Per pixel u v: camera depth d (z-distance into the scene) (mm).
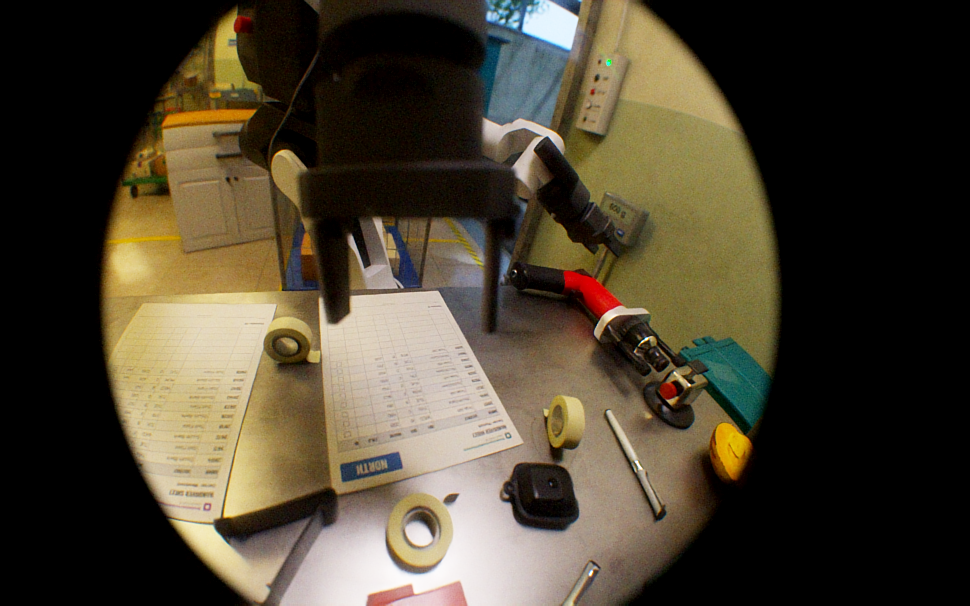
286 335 346
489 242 152
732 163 843
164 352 334
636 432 369
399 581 214
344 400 338
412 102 131
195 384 312
